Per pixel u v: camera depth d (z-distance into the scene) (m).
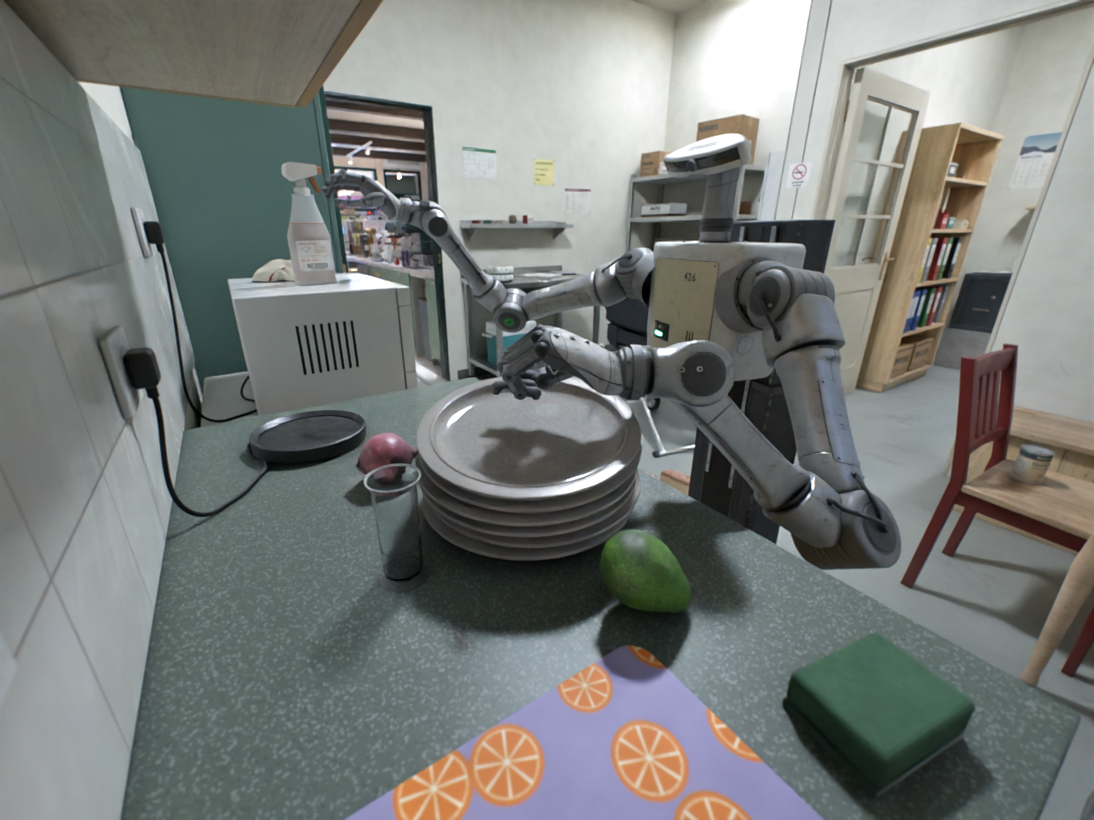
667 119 4.479
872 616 0.424
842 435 0.663
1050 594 1.644
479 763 0.307
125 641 0.347
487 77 3.461
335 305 0.995
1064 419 2.006
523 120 3.710
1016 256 4.131
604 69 3.970
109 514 0.373
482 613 0.430
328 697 0.353
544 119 3.804
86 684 0.274
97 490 0.359
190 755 0.314
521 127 3.717
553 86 3.764
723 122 3.617
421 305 4.524
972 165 3.610
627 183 4.457
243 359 1.391
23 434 0.267
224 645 0.398
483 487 0.456
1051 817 1.021
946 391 3.710
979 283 4.085
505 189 3.797
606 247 4.544
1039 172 3.924
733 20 3.780
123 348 0.491
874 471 2.488
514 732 0.326
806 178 2.738
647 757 0.310
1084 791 1.068
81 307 0.420
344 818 0.280
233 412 1.053
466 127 3.483
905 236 3.356
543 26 3.578
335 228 1.426
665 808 0.283
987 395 1.545
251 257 1.328
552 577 0.474
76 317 0.401
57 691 0.242
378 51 3.037
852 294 3.205
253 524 0.564
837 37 2.480
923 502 2.203
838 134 2.635
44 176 0.400
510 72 3.543
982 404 1.528
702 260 0.903
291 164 1.014
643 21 4.040
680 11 4.121
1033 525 1.359
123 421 0.470
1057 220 1.956
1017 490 1.454
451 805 0.285
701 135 3.772
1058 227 1.957
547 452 0.528
